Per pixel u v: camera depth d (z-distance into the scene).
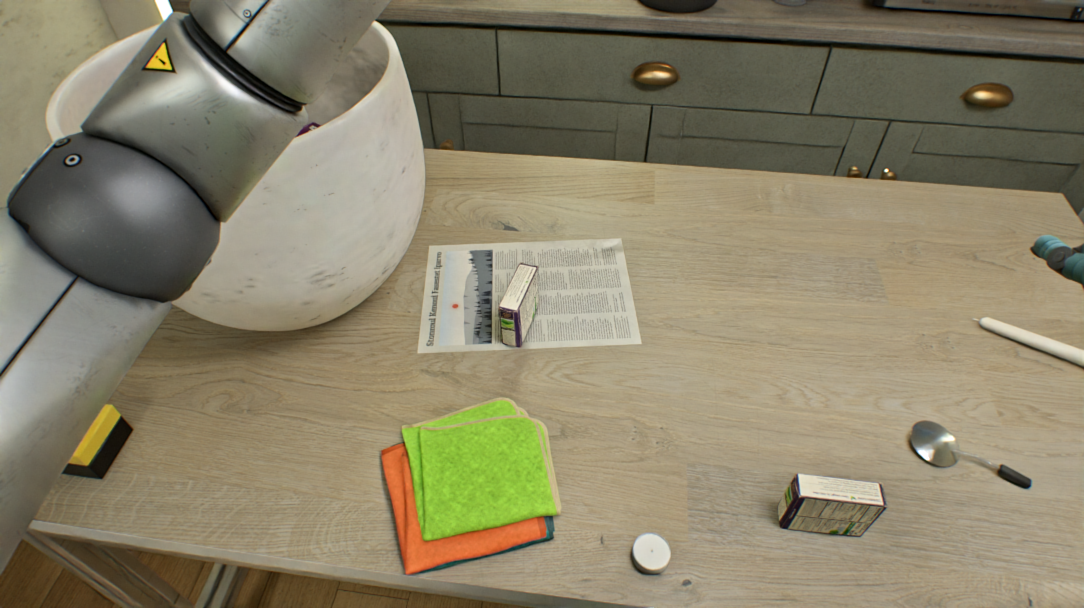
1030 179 1.402
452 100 1.445
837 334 0.864
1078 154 1.335
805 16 1.227
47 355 0.256
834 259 0.965
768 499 0.704
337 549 0.671
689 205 1.057
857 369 0.824
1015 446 0.743
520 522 0.674
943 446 0.735
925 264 0.956
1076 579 0.637
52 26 1.703
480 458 0.721
